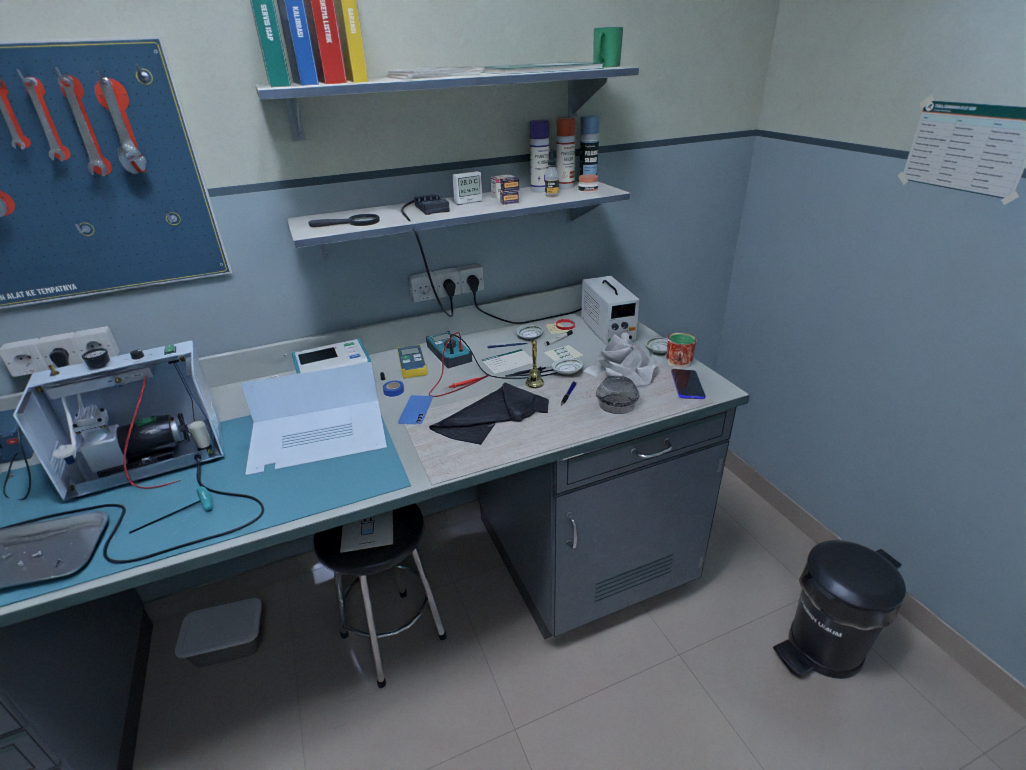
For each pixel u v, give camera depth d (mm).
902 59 1593
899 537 1946
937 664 1842
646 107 1897
